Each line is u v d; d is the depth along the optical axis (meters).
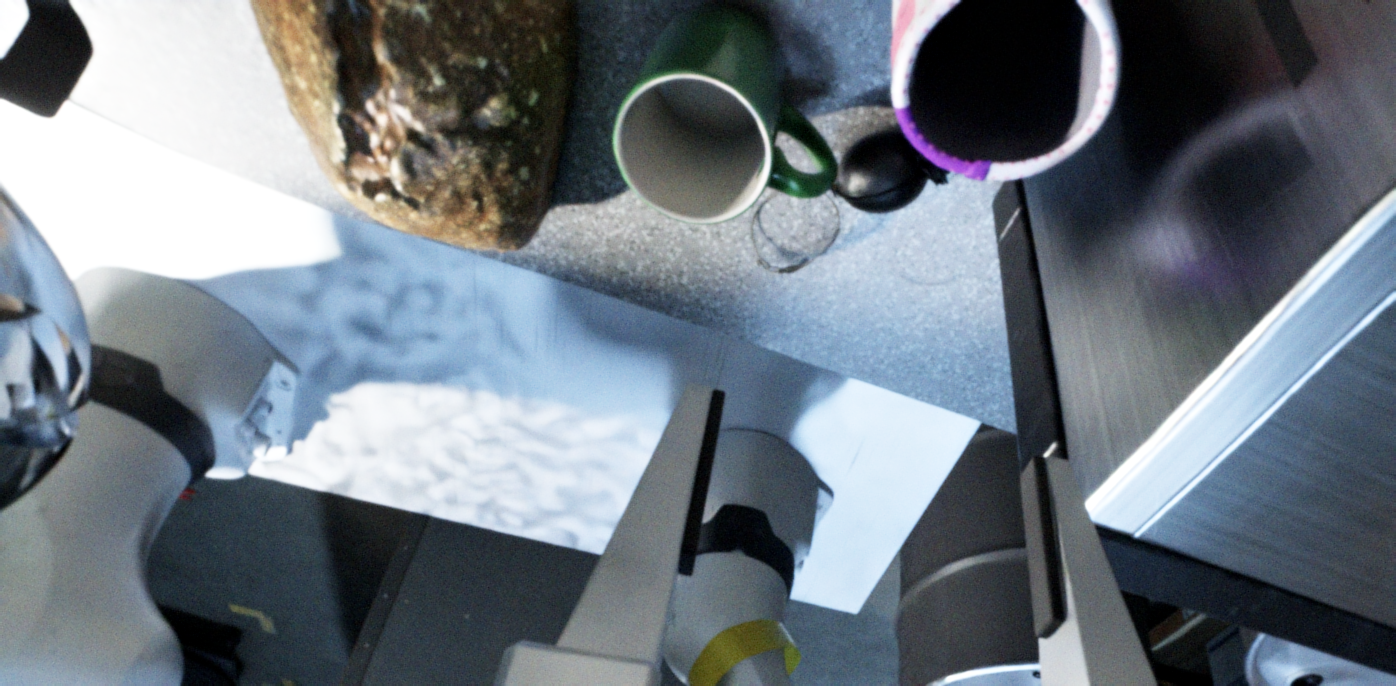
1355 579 0.326
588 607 0.098
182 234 0.665
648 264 0.560
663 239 0.543
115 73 0.491
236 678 2.929
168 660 0.603
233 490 2.233
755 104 0.377
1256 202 0.249
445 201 0.441
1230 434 0.269
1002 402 0.636
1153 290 0.296
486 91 0.400
